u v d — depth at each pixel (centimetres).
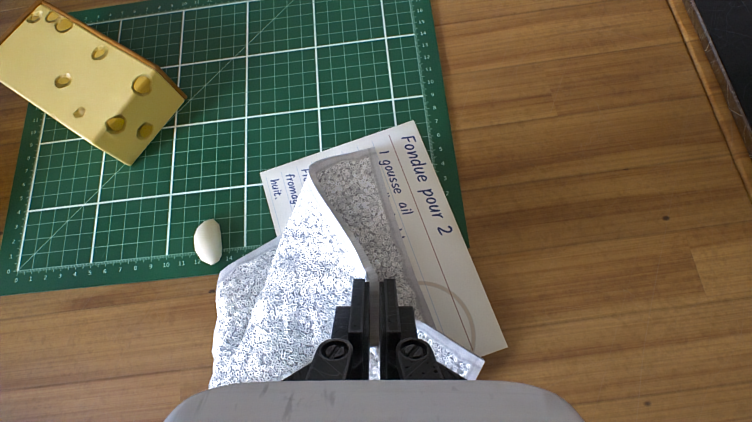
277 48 26.9
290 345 18.0
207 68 26.9
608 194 22.6
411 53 26.0
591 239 22.0
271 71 26.4
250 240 23.2
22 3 30.4
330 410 8.5
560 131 24.0
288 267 19.1
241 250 23.1
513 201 23.0
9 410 21.8
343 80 25.8
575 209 22.5
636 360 20.1
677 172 22.7
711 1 25.1
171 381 21.6
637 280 21.2
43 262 23.8
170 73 27.0
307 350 18.3
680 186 22.5
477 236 22.5
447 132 24.2
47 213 24.7
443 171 23.5
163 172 24.9
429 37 26.2
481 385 9.2
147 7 28.9
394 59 26.0
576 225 22.3
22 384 22.1
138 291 23.1
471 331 20.7
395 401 8.7
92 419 21.3
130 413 21.3
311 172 20.6
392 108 24.9
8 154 26.6
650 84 24.4
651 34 25.4
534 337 20.8
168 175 24.8
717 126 23.3
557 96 24.6
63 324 22.9
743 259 21.1
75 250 23.9
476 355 19.3
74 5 29.9
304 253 19.1
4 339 22.9
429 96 25.0
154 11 28.7
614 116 24.0
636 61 24.9
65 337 22.7
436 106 24.7
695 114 23.6
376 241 21.7
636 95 24.2
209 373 21.5
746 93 23.1
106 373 22.0
